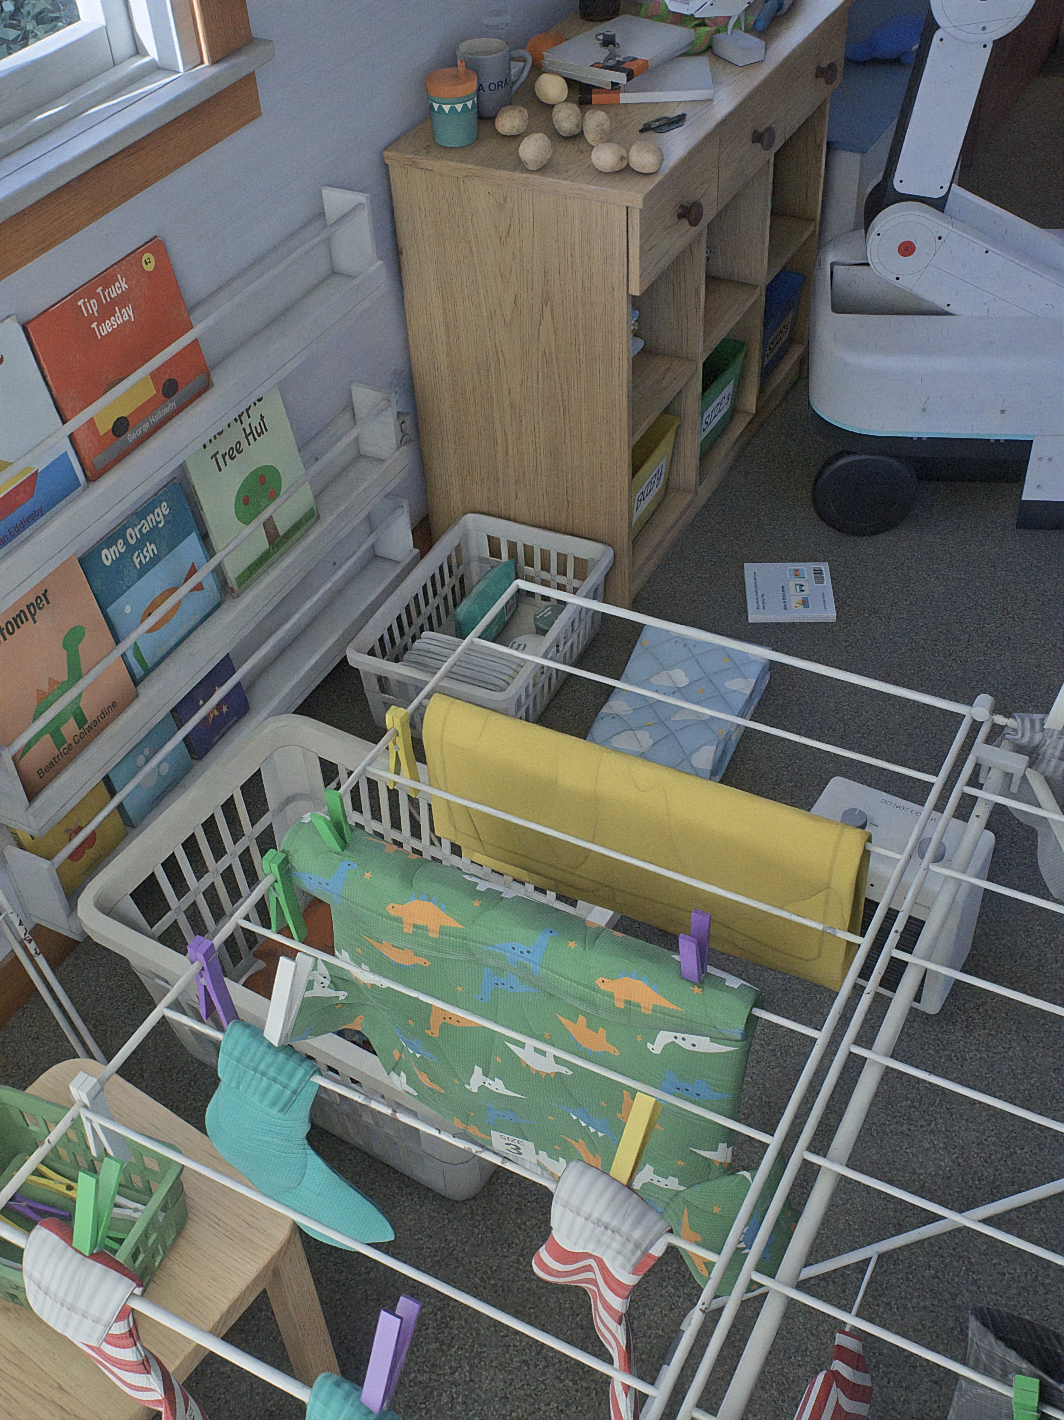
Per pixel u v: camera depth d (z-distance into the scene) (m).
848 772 2.369
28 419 1.784
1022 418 2.584
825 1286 1.760
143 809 2.182
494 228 2.301
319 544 2.295
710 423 2.858
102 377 1.876
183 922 1.988
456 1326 1.748
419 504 2.751
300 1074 0.799
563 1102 0.989
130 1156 0.840
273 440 2.239
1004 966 2.081
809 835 0.908
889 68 3.249
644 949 0.842
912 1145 1.888
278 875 0.905
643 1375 1.696
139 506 2.048
